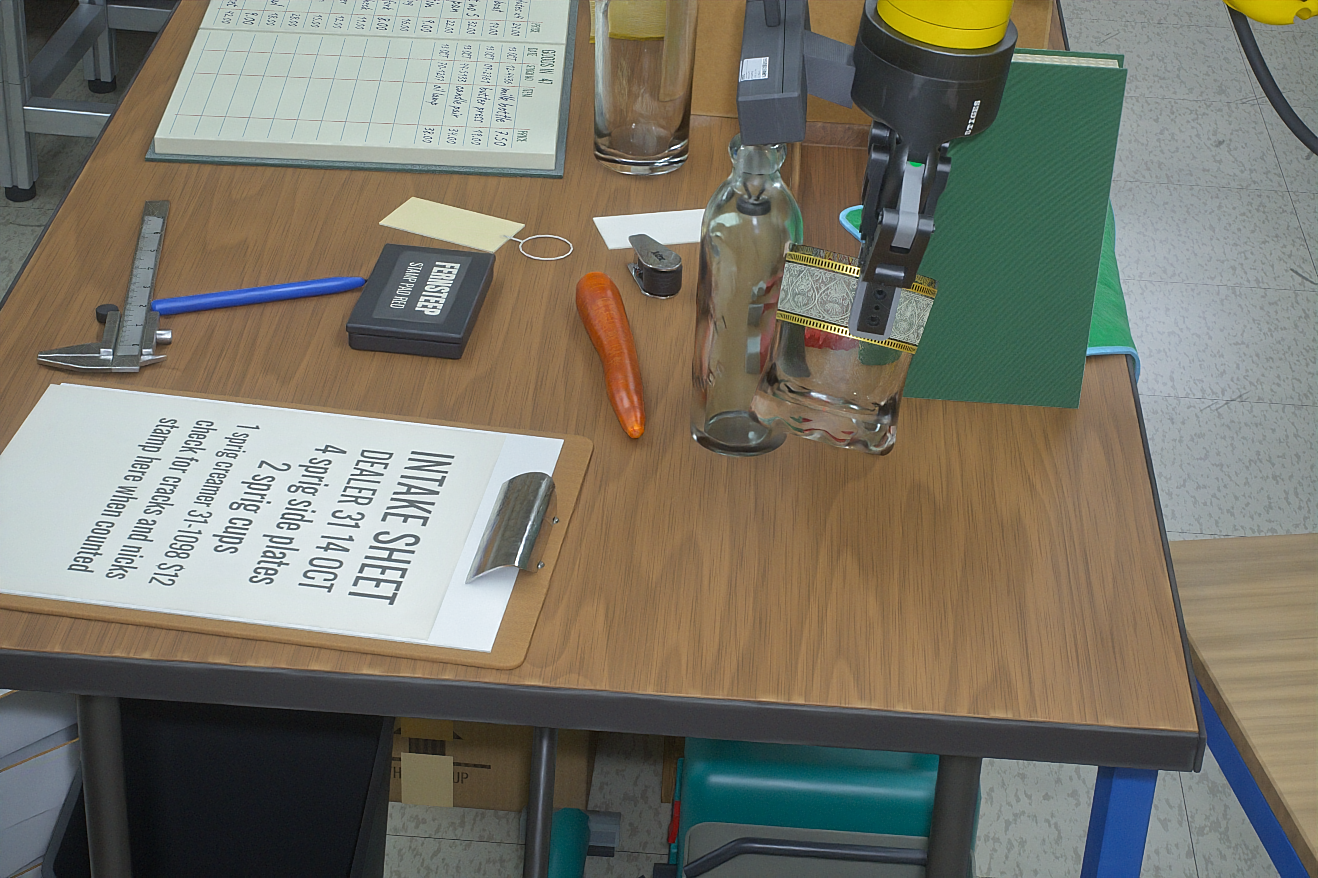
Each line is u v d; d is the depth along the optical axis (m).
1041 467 1.494
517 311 1.628
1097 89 1.448
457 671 1.301
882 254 1.262
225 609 1.331
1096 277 1.508
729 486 1.462
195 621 1.323
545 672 1.304
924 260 1.509
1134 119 3.864
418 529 1.402
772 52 1.247
